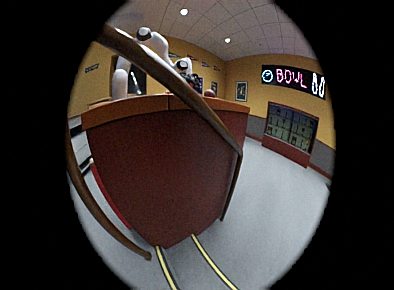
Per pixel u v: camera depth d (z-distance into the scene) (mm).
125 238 155
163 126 227
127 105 145
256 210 832
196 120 293
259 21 783
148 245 317
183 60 556
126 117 155
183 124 266
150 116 196
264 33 1069
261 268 239
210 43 2373
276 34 822
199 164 363
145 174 223
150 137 211
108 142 132
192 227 516
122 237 142
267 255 320
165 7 718
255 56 2337
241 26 1227
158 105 197
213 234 670
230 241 581
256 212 808
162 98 198
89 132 85
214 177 473
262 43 1505
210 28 1594
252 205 914
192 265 334
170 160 270
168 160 265
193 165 342
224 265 383
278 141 2147
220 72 3723
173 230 387
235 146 407
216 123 272
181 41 2168
